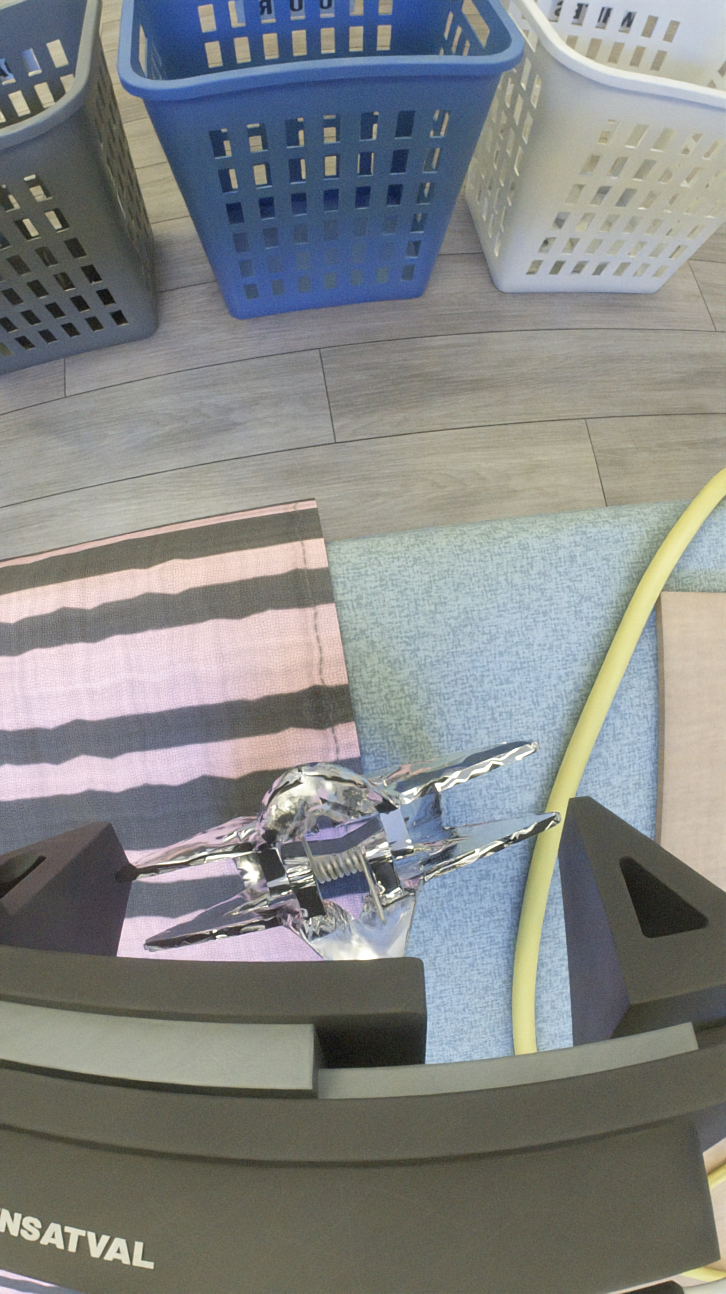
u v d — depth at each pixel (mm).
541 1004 172
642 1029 89
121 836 174
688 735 172
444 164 701
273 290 1093
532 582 179
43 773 175
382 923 109
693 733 172
